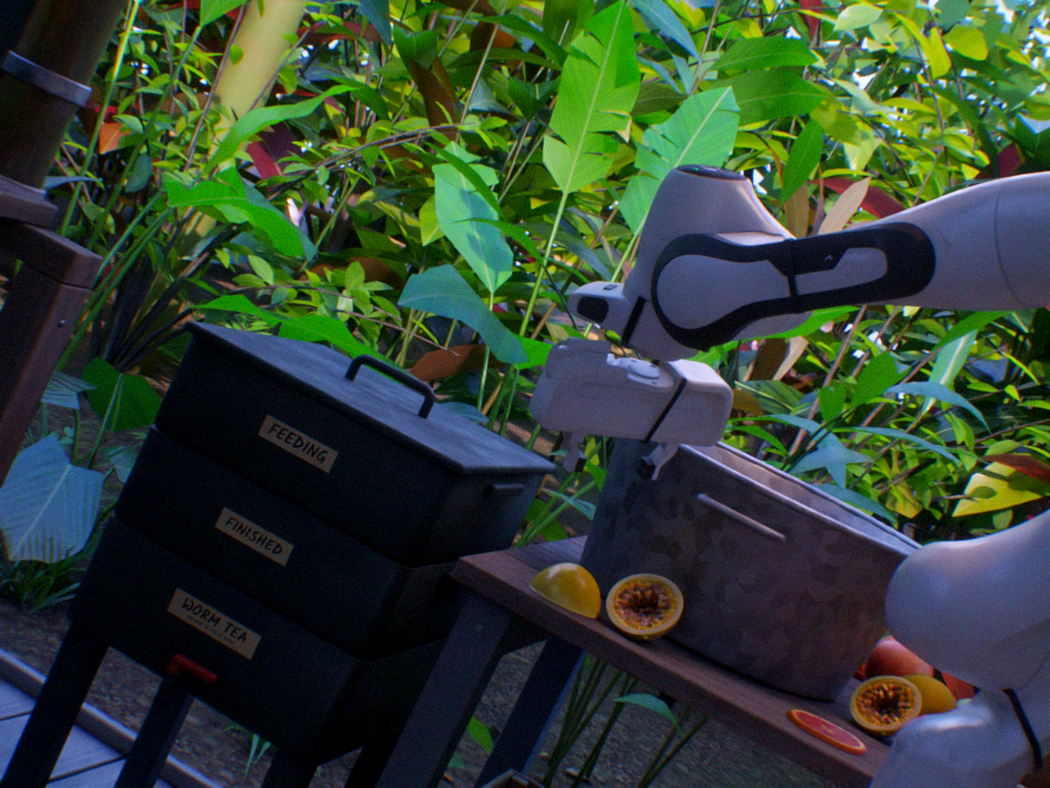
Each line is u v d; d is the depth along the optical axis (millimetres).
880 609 1808
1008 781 1434
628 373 1628
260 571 1787
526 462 1989
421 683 2006
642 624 1701
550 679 2217
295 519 1779
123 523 1834
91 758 2397
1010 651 1404
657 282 1469
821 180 6143
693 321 1451
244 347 1815
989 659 1410
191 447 1818
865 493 4901
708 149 5192
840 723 1780
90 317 4821
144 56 5144
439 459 1734
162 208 5186
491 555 1795
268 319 4991
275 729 1775
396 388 2100
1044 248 1316
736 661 1774
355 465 1764
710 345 1464
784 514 1734
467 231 5109
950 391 3657
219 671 1795
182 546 1812
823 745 1629
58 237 1694
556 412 1609
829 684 1831
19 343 1667
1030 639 1399
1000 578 1392
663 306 1465
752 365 5907
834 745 1644
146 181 5054
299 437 1781
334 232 8639
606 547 1857
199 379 1815
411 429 1804
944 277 1361
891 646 2016
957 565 1410
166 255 5552
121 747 2465
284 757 1782
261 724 1780
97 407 4036
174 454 1820
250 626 1788
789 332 4705
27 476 3395
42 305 1662
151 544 1822
